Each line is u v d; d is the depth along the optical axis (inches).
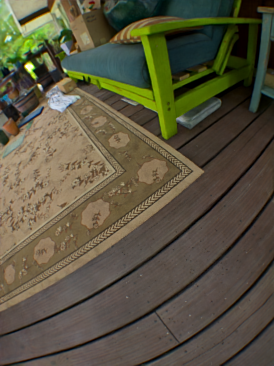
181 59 19.89
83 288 17.64
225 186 20.44
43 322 15.18
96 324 14.43
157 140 28.85
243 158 21.93
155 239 19.30
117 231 21.02
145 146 28.79
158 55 16.28
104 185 26.21
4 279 20.27
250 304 11.33
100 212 23.45
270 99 28.11
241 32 27.48
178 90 35.73
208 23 13.02
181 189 22.03
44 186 30.78
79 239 21.79
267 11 9.81
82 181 28.21
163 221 20.38
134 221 21.22
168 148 27.01
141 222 20.95
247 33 26.25
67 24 115.37
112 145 31.55
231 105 29.94
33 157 39.47
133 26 17.53
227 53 21.60
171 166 24.64
